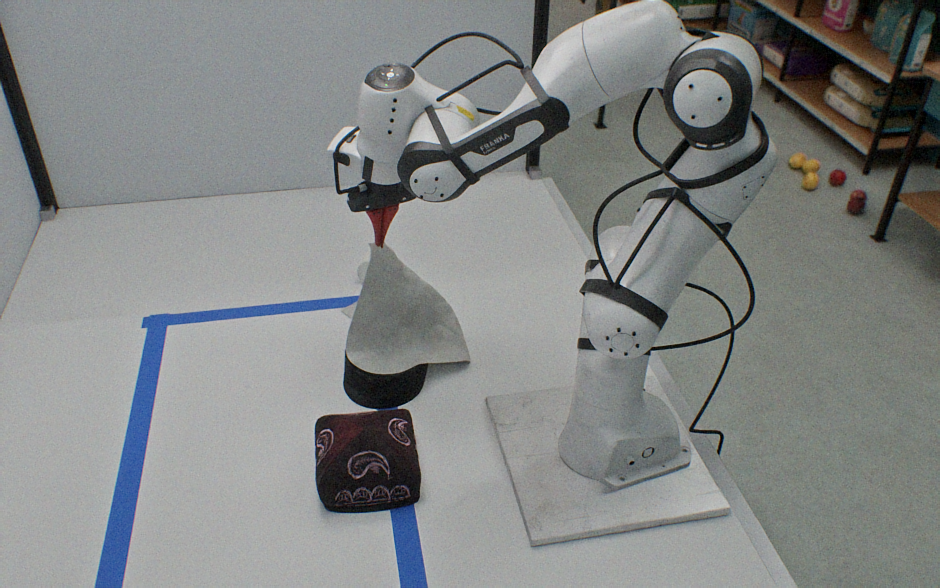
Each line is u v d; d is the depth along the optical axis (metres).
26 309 1.753
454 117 1.183
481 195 2.185
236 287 1.828
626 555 1.264
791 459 2.576
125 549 1.262
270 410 1.513
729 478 1.397
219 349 1.653
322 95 2.069
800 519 2.386
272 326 1.716
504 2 2.026
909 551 2.300
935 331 3.118
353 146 1.279
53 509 1.323
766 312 3.202
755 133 1.044
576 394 1.331
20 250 1.884
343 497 1.300
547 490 1.344
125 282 1.838
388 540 1.281
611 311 1.120
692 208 1.070
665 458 1.390
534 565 1.247
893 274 3.430
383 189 1.311
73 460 1.408
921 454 2.600
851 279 3.396
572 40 1.068
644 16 1.023
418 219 2.079
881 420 2.723
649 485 1.356
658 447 1.367
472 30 2.050
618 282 1.112
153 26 1.897
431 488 1.367
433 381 1.583
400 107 1.174
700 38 1.042
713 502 1.328
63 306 1.763
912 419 2.729
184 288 1.822
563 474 1.373
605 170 4.164
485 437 1.464
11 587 1.206
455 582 1.222
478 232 2.032
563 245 1.988
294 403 1.529
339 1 1.947
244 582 1.217
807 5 4.819
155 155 2.071
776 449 2.610
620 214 3.805
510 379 1.590
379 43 2.022
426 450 1.437
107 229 2.021
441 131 1.142
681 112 0.986
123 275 1.860
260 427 1.477
